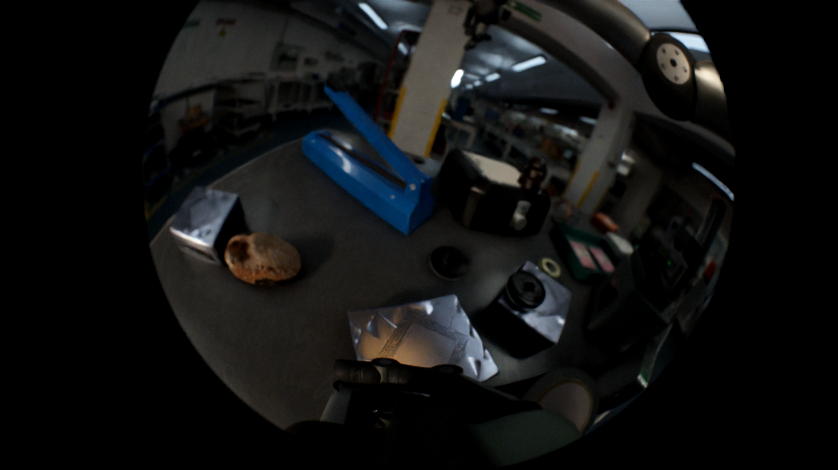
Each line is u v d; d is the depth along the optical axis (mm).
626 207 3291
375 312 145
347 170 363
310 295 159
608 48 1356
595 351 135
